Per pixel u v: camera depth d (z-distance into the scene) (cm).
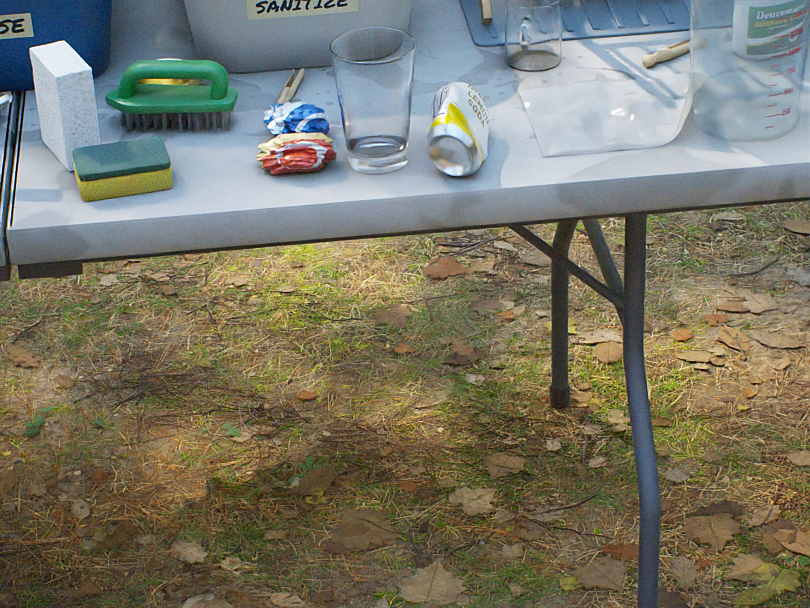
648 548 247.6
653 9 249.6
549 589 274.1
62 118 216.5
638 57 239.1
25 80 236.3
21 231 209.9
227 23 234.7
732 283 338.9
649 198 216.0
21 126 229.4
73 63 216.7
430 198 213.1
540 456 299.4
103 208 212.5
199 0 233.7
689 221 357.2
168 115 226.2
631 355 246.8
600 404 310.6
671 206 216.8
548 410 309.5
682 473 294.5
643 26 245.5
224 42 236.4
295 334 330.3
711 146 219.4
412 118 227.7
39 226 210.1
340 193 213.5
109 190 213.6
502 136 223.2
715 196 216.7
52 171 219.9
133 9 256.3
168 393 317.0
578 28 245.7
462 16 250.9
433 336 328.3
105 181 213.0
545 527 285.4
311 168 216.0
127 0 258.8
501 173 215.9
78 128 217.8
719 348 322.4
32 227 210.0
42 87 219.9
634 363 246.9
